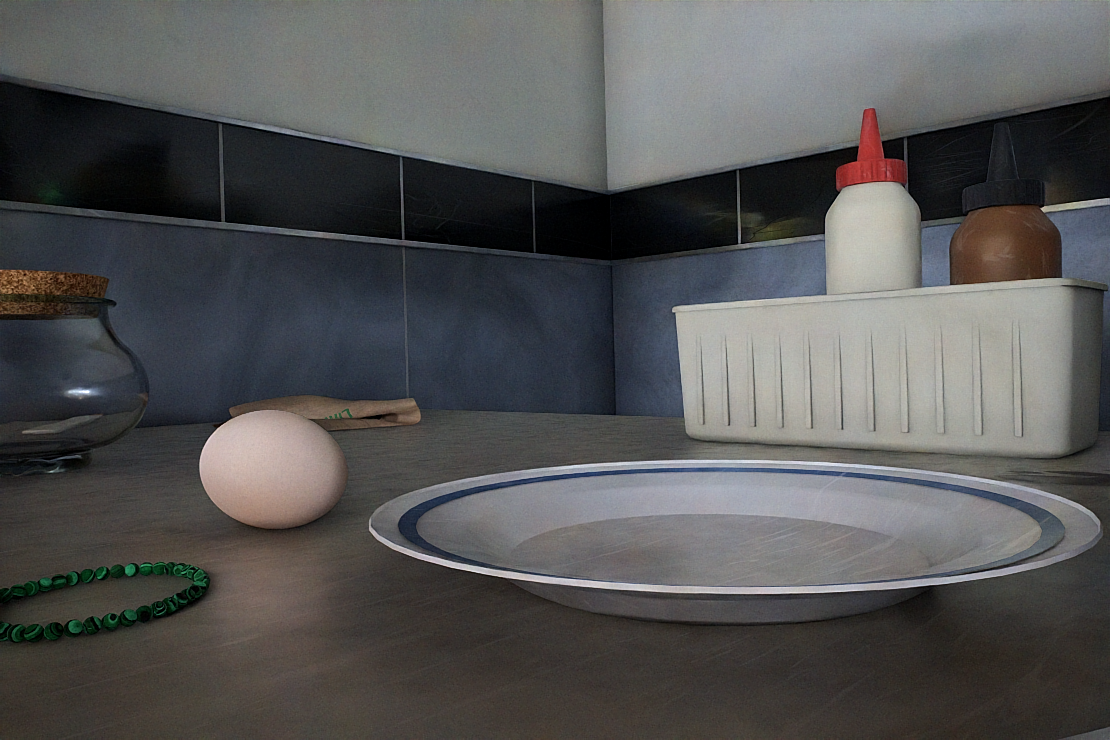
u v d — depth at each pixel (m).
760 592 0.153
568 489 0.309
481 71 1.278
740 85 1.303
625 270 1.453
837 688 0.155
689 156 1.369
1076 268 0.999
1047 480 0.384
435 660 0.175
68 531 0.328
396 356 1.150
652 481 0.321
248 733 0.143
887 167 0.538
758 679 0.161
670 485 0.317
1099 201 0.979
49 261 0.851
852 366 0.523
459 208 1.233
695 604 0.181
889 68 1.149
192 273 0.953
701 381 0.597
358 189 1.111
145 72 0.927
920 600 0.208
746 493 0.309
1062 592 0.212
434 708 0.151
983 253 0.486
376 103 1.142
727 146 1.321
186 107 0.959
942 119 1.104
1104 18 0.981
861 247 0.535
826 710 0.146
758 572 0.223
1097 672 0.160
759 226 1.278
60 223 0.858
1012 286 0.458
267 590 0.234
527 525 0.278
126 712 0.153
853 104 1.184
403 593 0.227
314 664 0.175
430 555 0.194
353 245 1.104
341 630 0.197
